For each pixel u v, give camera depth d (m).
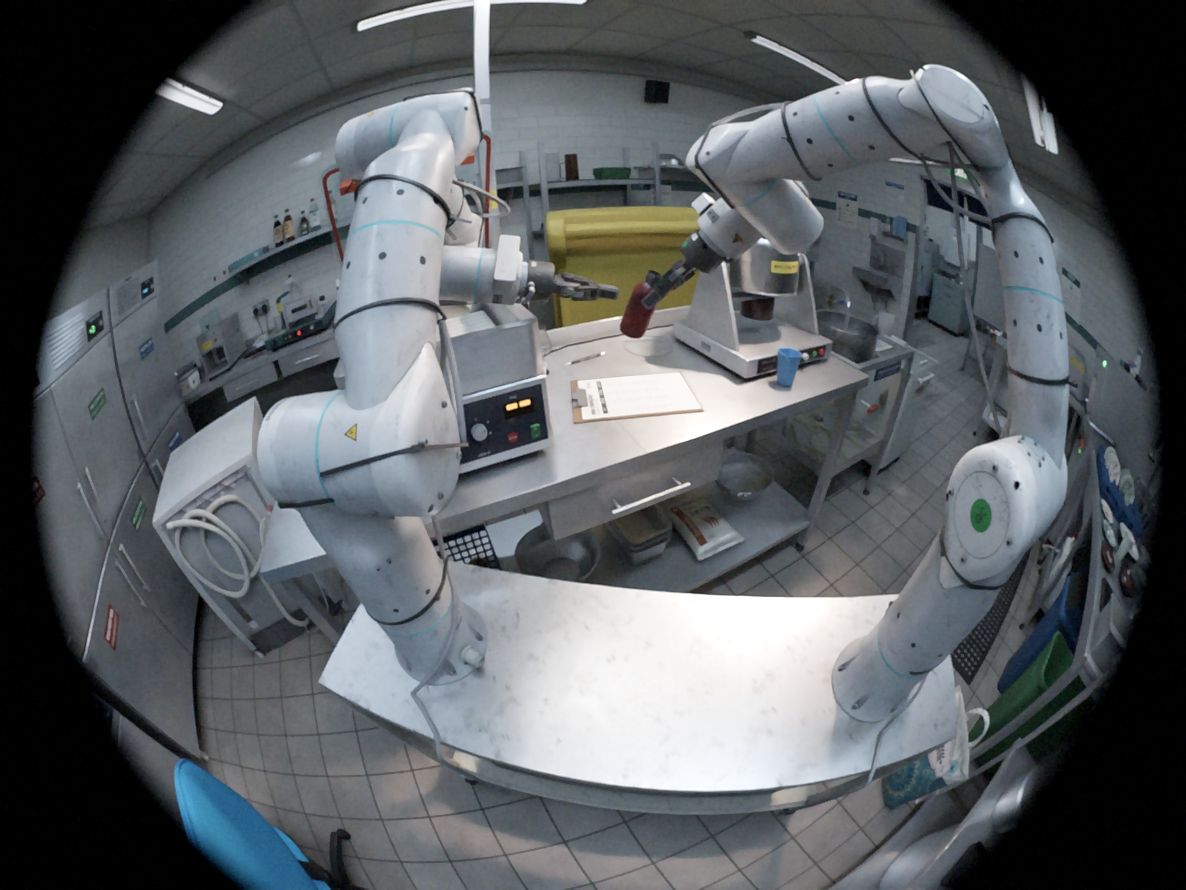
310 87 1.188
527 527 1.672
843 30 0.760
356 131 0.309
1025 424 0.223
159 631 0.717
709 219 0.599
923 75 0.111
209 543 0.943
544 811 0.888
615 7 1.186
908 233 2.744
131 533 0.731
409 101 0.313
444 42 1.392
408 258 0.312
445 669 0.505
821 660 0.494
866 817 0.621
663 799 0.768
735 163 0.408
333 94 1.511
